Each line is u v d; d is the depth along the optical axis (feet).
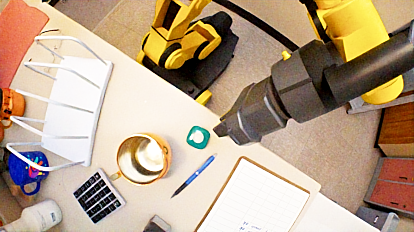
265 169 1.220
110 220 1.058
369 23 0.341
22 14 1.127
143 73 1.225
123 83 1.201
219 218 1.135
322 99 0.525
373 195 4.076
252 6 4.127
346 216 1.289
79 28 1.211
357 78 0.363
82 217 1.025
